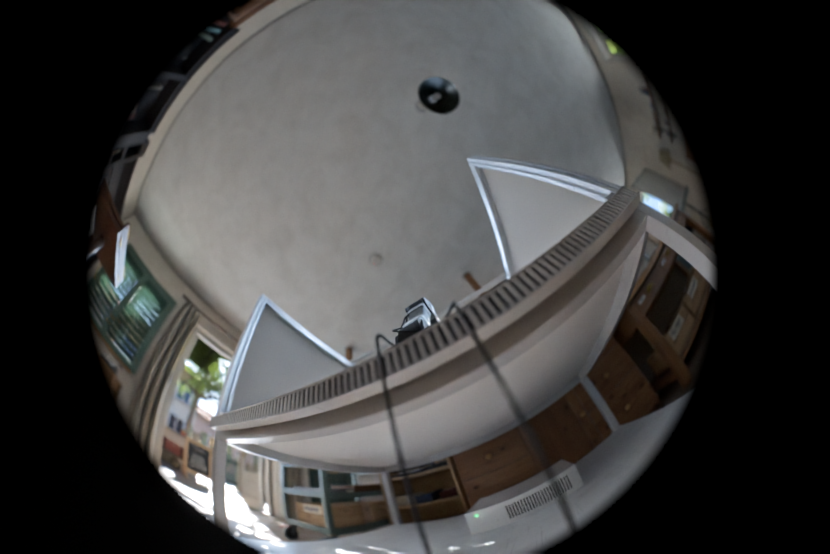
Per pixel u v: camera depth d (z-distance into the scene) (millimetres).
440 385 240
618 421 456
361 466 777
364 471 761
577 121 1726
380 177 1873
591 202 379
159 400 653
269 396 700
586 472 250
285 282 2221
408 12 851
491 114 1667
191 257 1708
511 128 1773
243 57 760
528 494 276
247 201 1654
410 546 221
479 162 805
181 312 1564
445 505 858
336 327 2725
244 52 720
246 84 990
